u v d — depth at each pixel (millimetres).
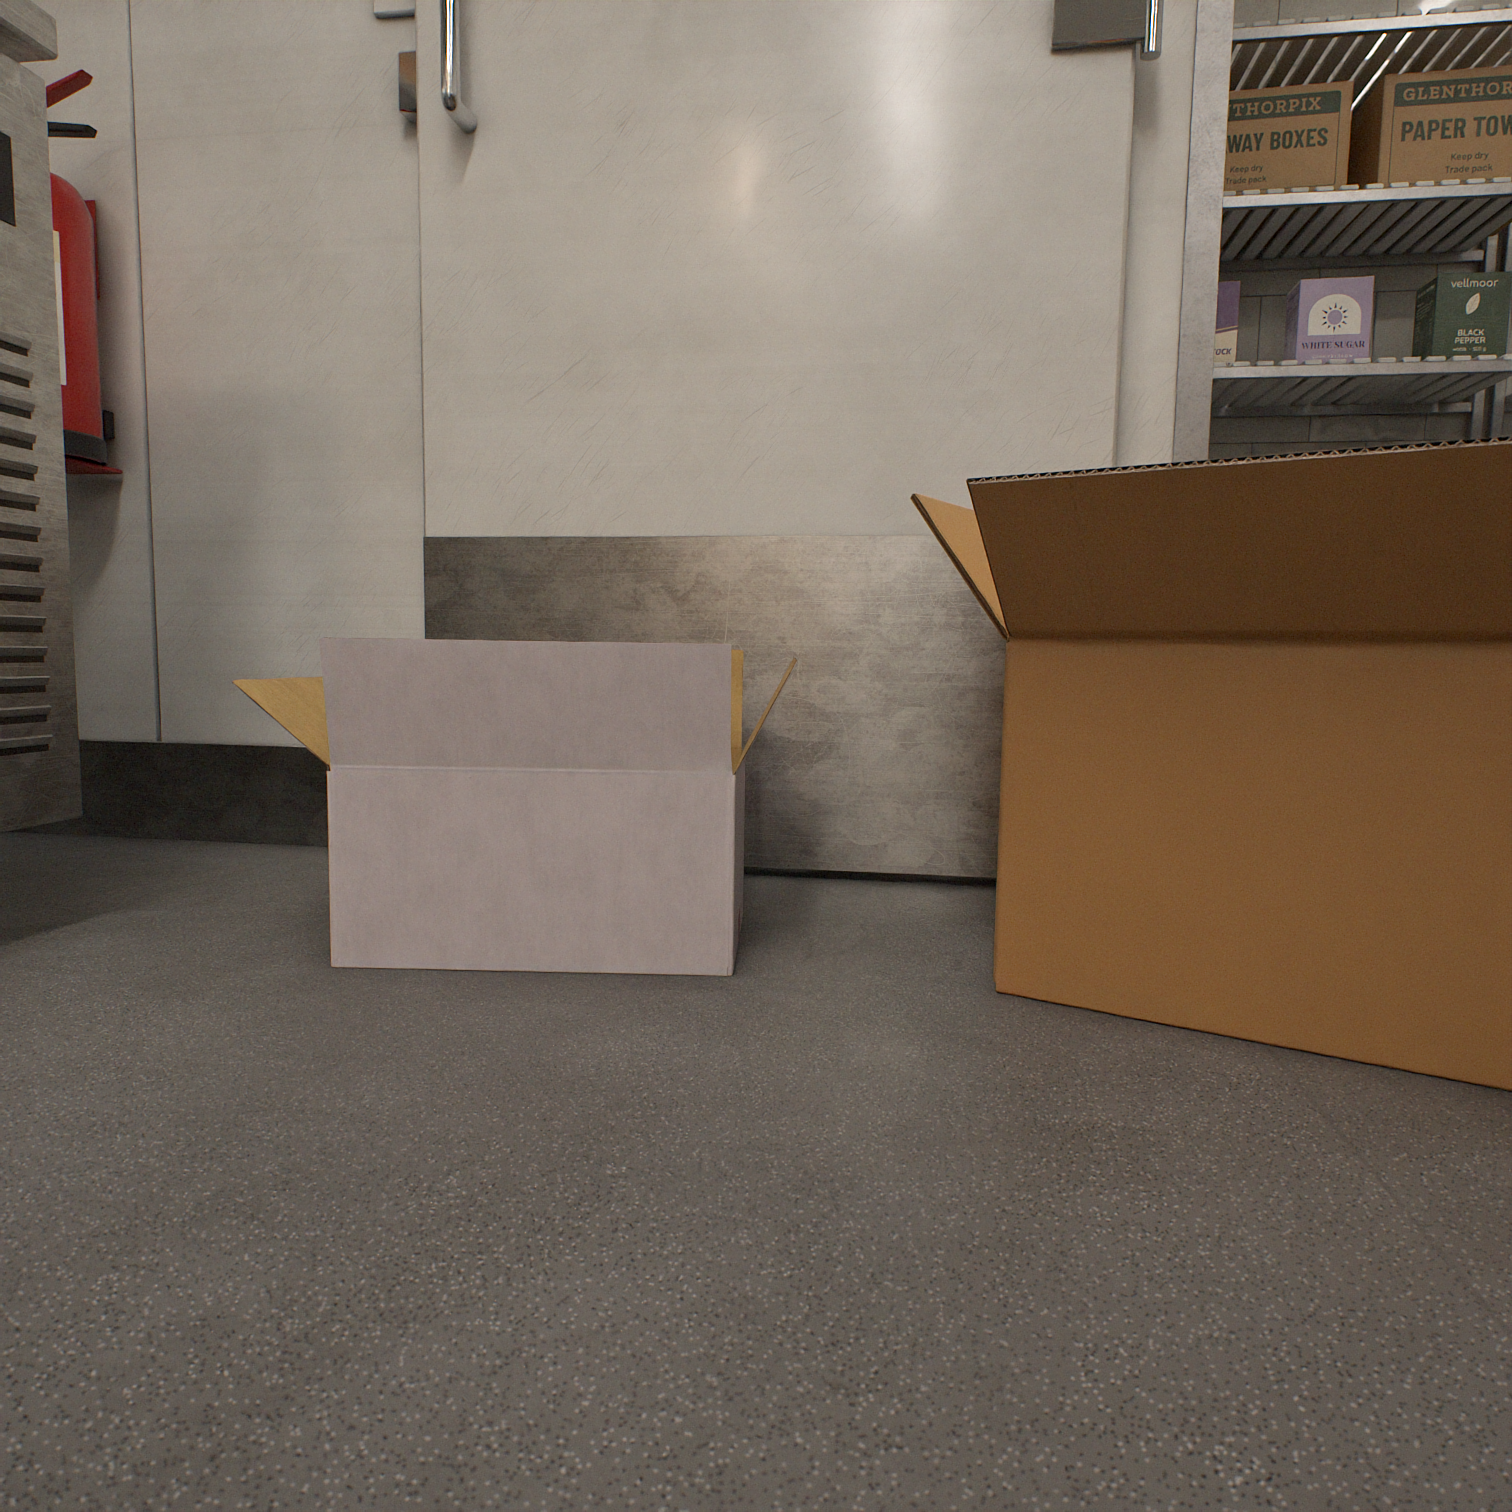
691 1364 467
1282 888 844
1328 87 2636
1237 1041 868
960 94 1331
